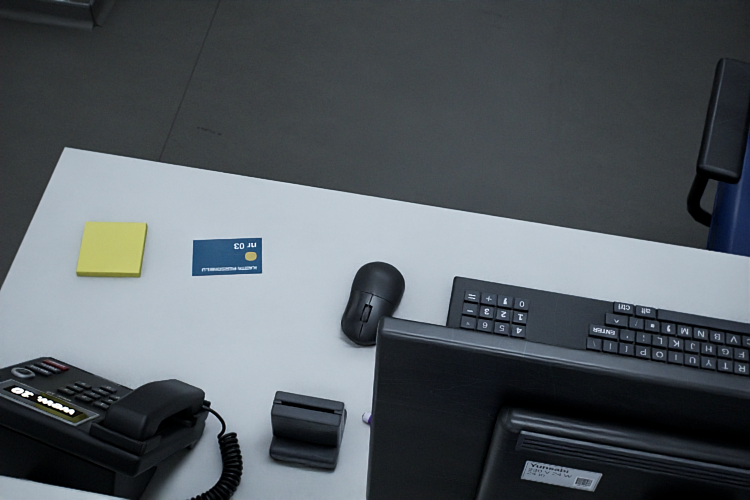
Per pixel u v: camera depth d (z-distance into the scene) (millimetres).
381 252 1368
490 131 2474
